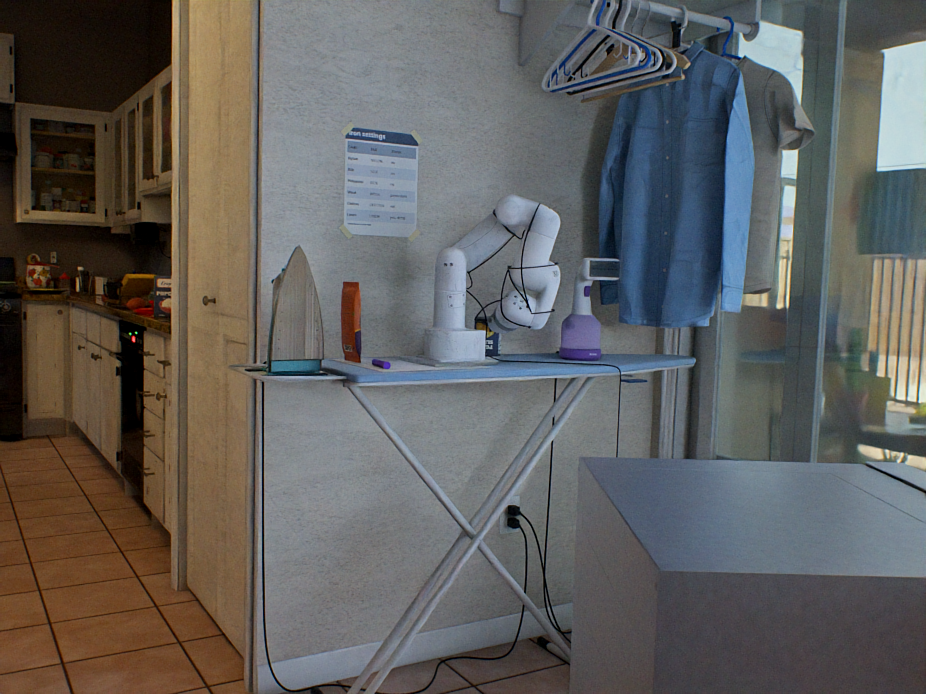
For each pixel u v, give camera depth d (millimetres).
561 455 2794
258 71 2238
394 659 2230
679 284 2371
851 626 961
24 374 5617
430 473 2559
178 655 2583
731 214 2238
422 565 2573
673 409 2877
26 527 3774
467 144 2526
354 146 2353
